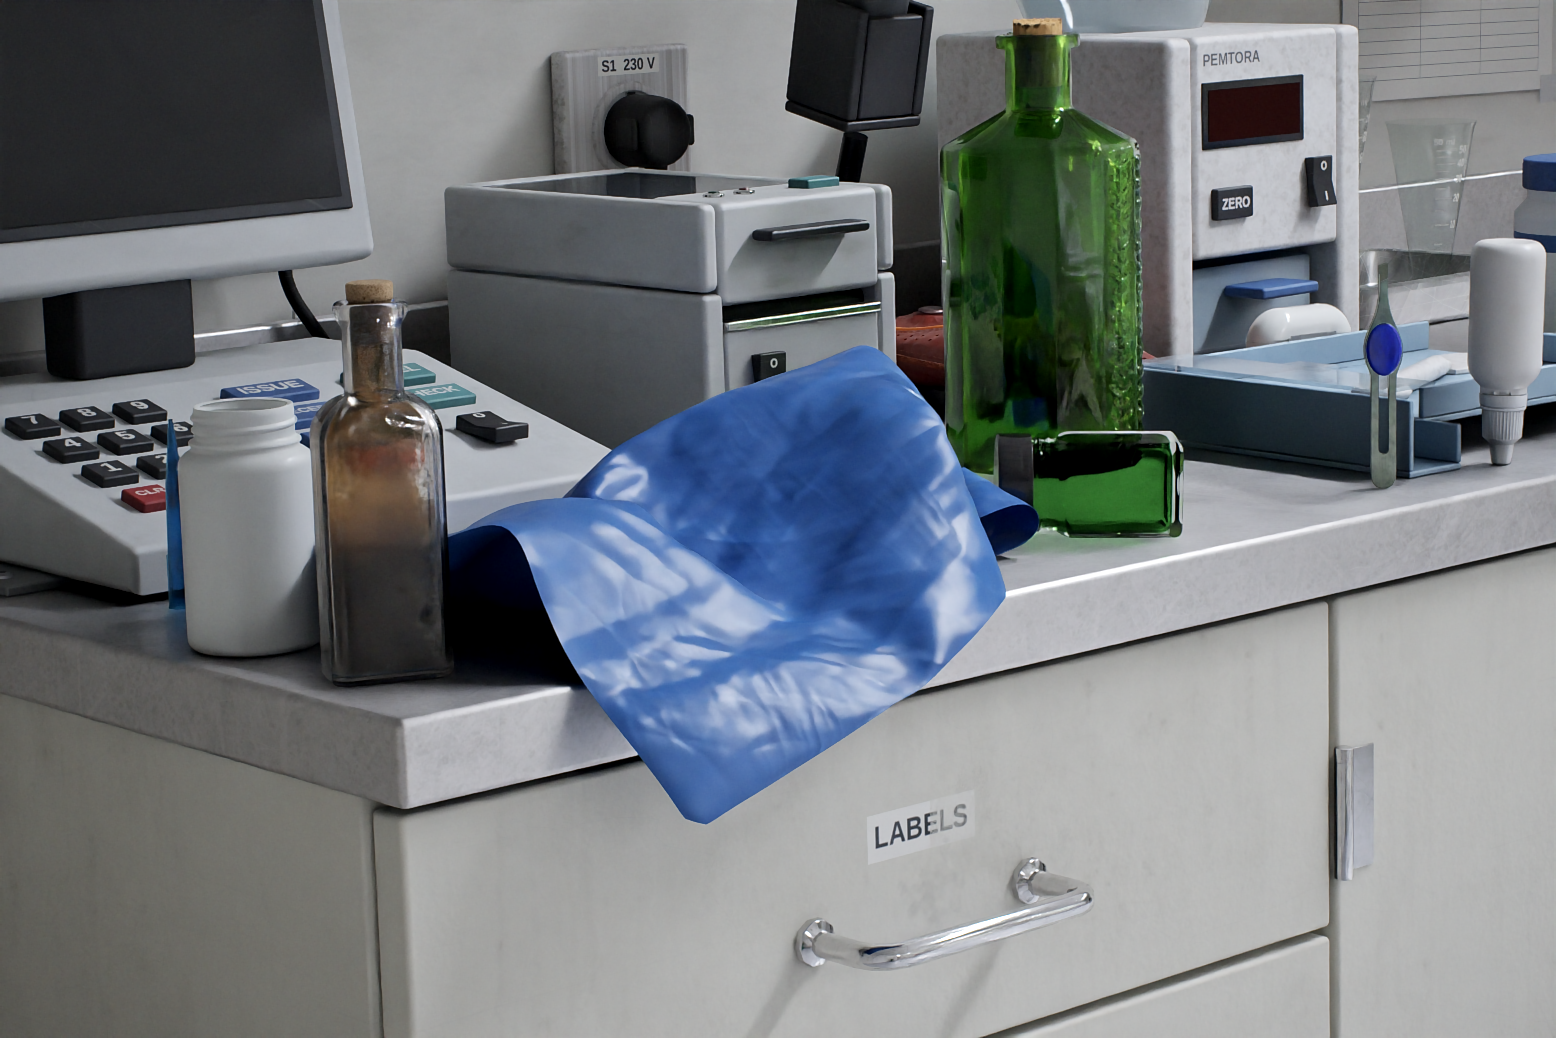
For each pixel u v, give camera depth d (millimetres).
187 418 1520
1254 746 1479
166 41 1591
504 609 1338
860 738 1333
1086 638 1390
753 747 1235
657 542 1288
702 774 1221
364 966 1222
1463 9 2331
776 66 1957
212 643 1283
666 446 1359
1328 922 1525
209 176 1601
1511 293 1577
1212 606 1436
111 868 1338
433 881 1210
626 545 1277
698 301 1610
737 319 1626
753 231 1619
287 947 1256
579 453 1539
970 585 1328
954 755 1366
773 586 1324
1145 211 1863
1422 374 1693
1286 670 1487
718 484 1353
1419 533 1517
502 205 1706
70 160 1557
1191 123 1858
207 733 1268
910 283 2010
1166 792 1447
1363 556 1494
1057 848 1409
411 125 1804
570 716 1227
